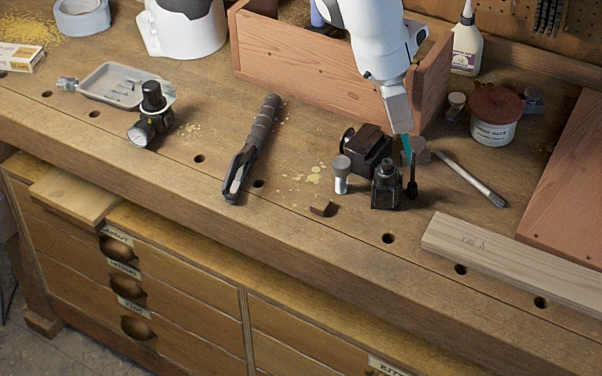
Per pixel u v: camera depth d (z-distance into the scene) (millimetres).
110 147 1266
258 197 1180
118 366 1840
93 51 1494
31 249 1718
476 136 1293
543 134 1319
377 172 1142
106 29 1560
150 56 1485
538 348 971
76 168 1299
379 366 1260
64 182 1513
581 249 1086
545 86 1434
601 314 1000
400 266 1075
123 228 1450
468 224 1119
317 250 1095
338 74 1299
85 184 1510
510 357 991
